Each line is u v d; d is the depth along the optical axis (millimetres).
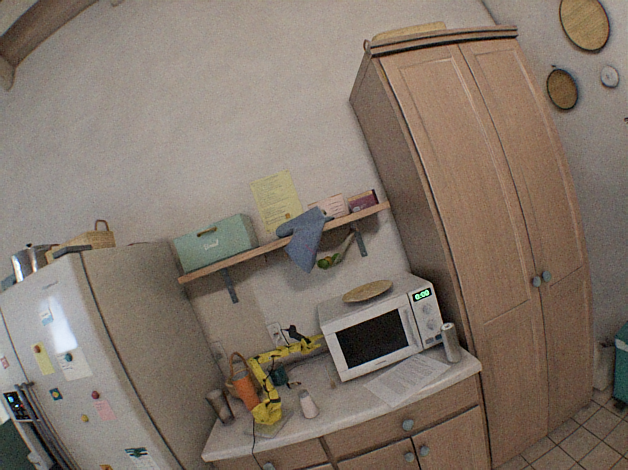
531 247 1050
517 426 1100
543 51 1252
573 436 1048
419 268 1398
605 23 710
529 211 1040
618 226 1177
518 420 1098
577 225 1055
